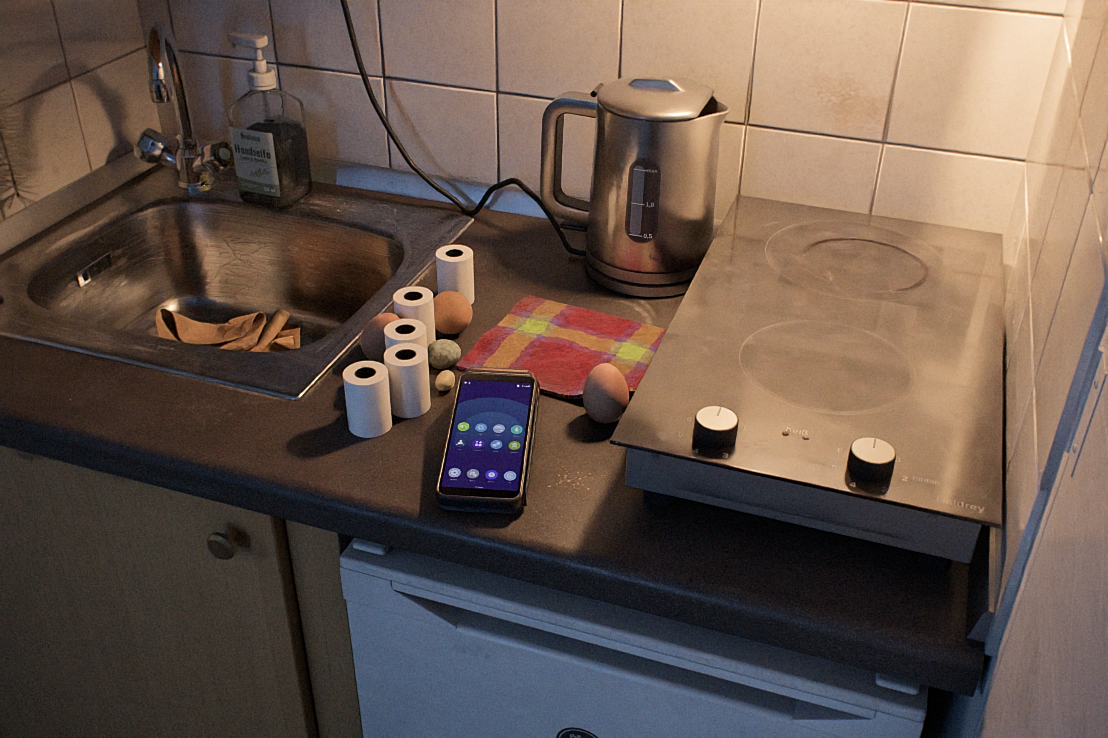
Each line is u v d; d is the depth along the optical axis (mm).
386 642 987
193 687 1160
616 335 1123
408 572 933
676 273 1187
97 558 1097
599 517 891
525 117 1323
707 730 905
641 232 1159
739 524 886
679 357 950
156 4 1415
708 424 838
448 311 1108
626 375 1062
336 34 1351
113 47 1396
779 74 1195
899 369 938
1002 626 756
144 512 1032
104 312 1344
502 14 1266
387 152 1414
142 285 1400
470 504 884
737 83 1216
